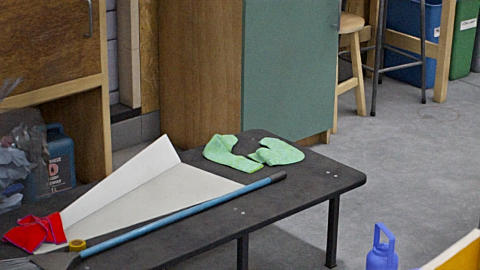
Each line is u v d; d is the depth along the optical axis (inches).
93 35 117.03
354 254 124.24
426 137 161.23
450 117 170.33
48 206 104.23
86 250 94.19
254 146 122.09
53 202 105.16
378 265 106.74
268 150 117.52
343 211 134.99
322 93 149.67
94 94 123.01
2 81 109.52
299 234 128.22
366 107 172.27
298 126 148.24
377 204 137.57
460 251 45.68
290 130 147.19
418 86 183.41
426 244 127.73
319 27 143.68
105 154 125.47
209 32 137.98
